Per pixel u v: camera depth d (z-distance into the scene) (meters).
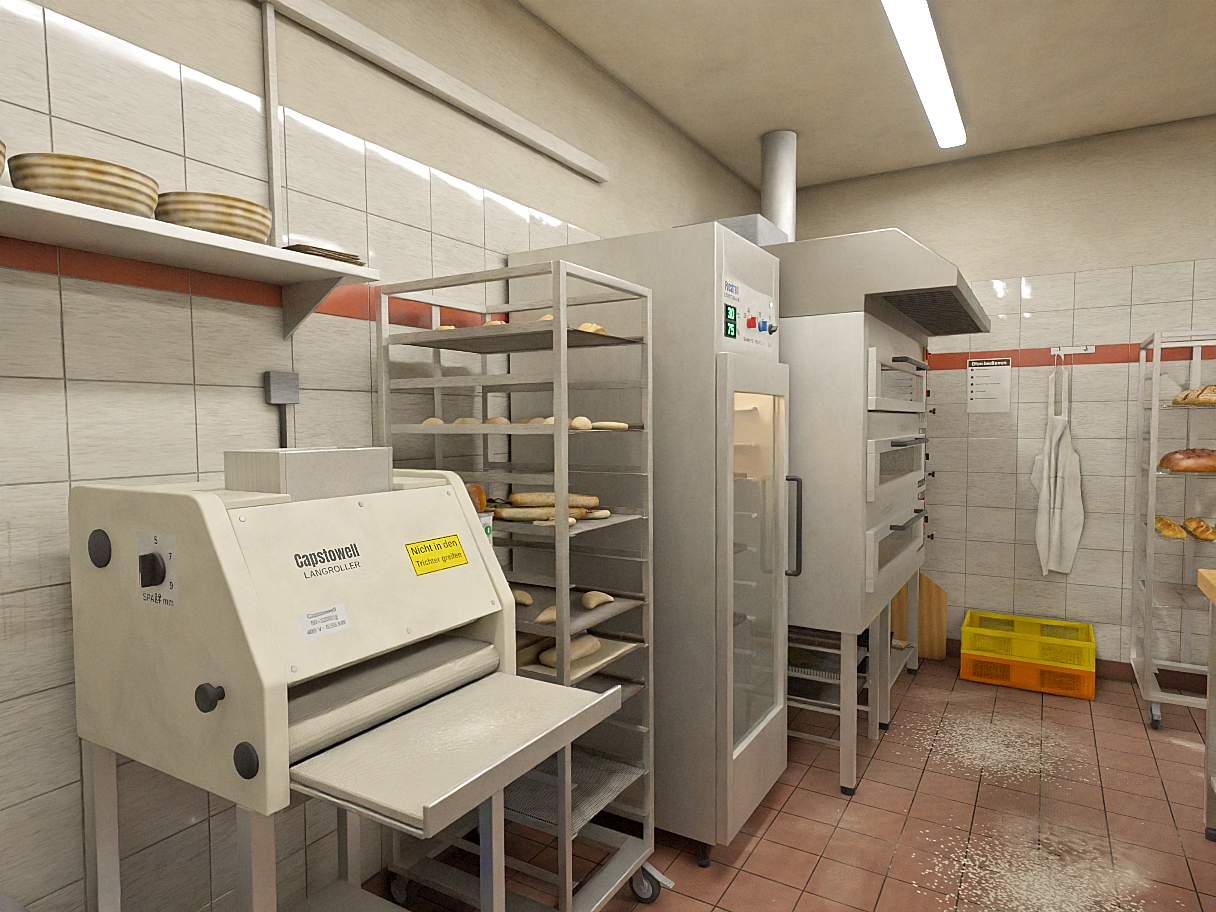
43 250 1.409
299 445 1.890
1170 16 2.769
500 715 1.350
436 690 1.426
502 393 2.584
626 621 2.391
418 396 2.241
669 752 2.334
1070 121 3.718
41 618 1.419
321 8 1.872
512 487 2.606
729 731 2.243
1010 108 3.552
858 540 2.684
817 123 3.698
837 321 2.683
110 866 1.407
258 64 1.779
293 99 1.861
